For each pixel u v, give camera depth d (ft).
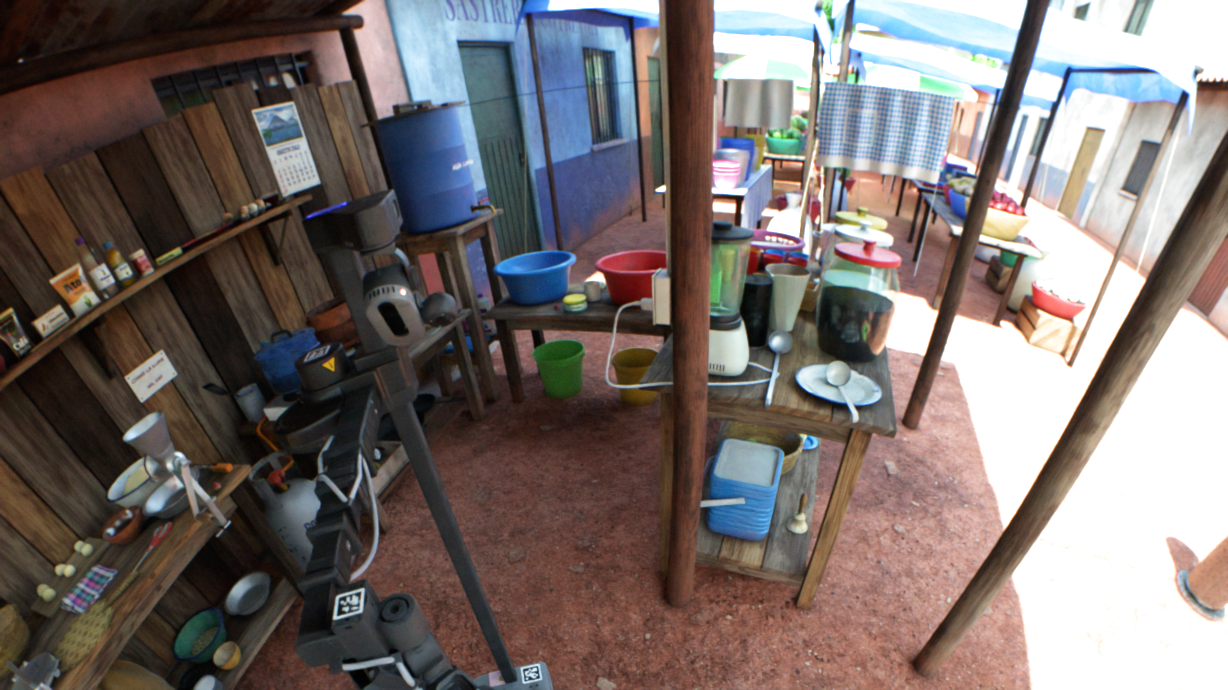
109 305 3.483
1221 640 4.826
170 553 4.105
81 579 4.041
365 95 5.300
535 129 10.276
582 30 9.764
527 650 5.963
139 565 4.075
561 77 10.082
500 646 4.620
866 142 4.371
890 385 3.838
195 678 5.705
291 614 6.773
